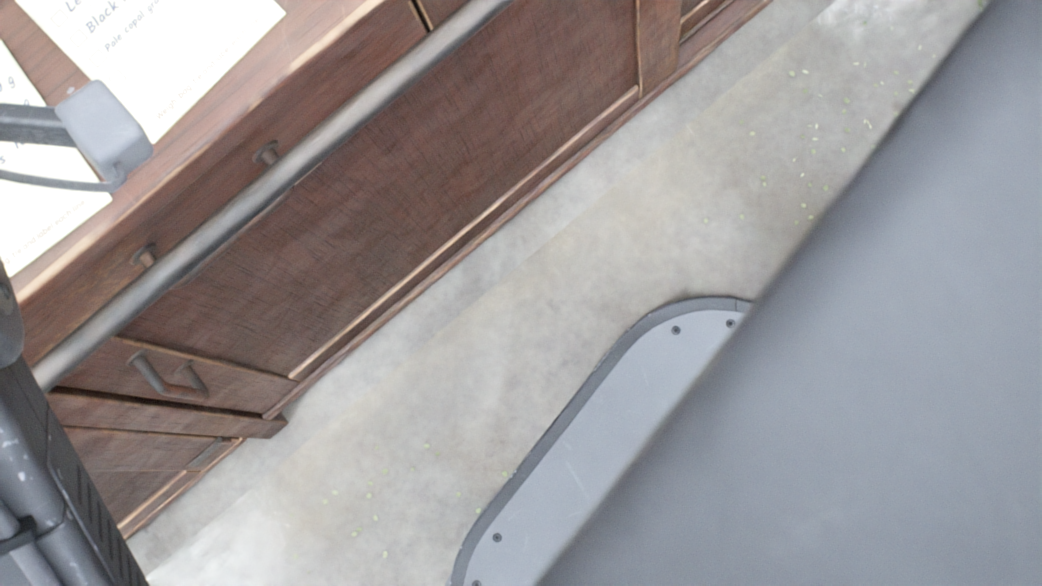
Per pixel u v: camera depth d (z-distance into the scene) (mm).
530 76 1197
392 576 1612
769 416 130
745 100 1637
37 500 398
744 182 1627
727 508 129
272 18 750
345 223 1179
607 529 131
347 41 763
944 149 132
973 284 130
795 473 129
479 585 1355
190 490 1643
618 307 1624
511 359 1628
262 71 750
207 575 1631
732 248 1620
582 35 1202
